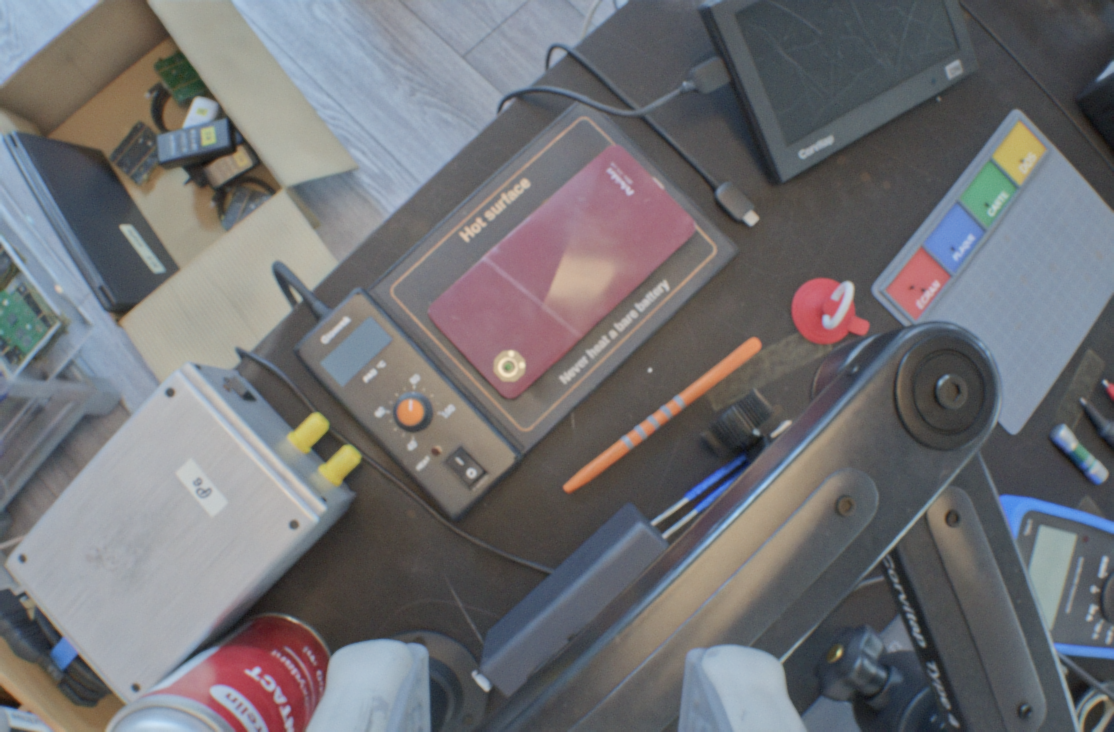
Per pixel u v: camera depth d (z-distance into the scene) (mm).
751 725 96
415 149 1263
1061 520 479
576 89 522
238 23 1154
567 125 513
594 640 220
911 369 225
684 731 116
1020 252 531
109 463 399
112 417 1201
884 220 528
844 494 222
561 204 501
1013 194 534
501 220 506
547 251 498
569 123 514
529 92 506
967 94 540
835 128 506
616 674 215
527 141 517
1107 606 472
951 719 266
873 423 225
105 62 1181
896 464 225
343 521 492
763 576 219
